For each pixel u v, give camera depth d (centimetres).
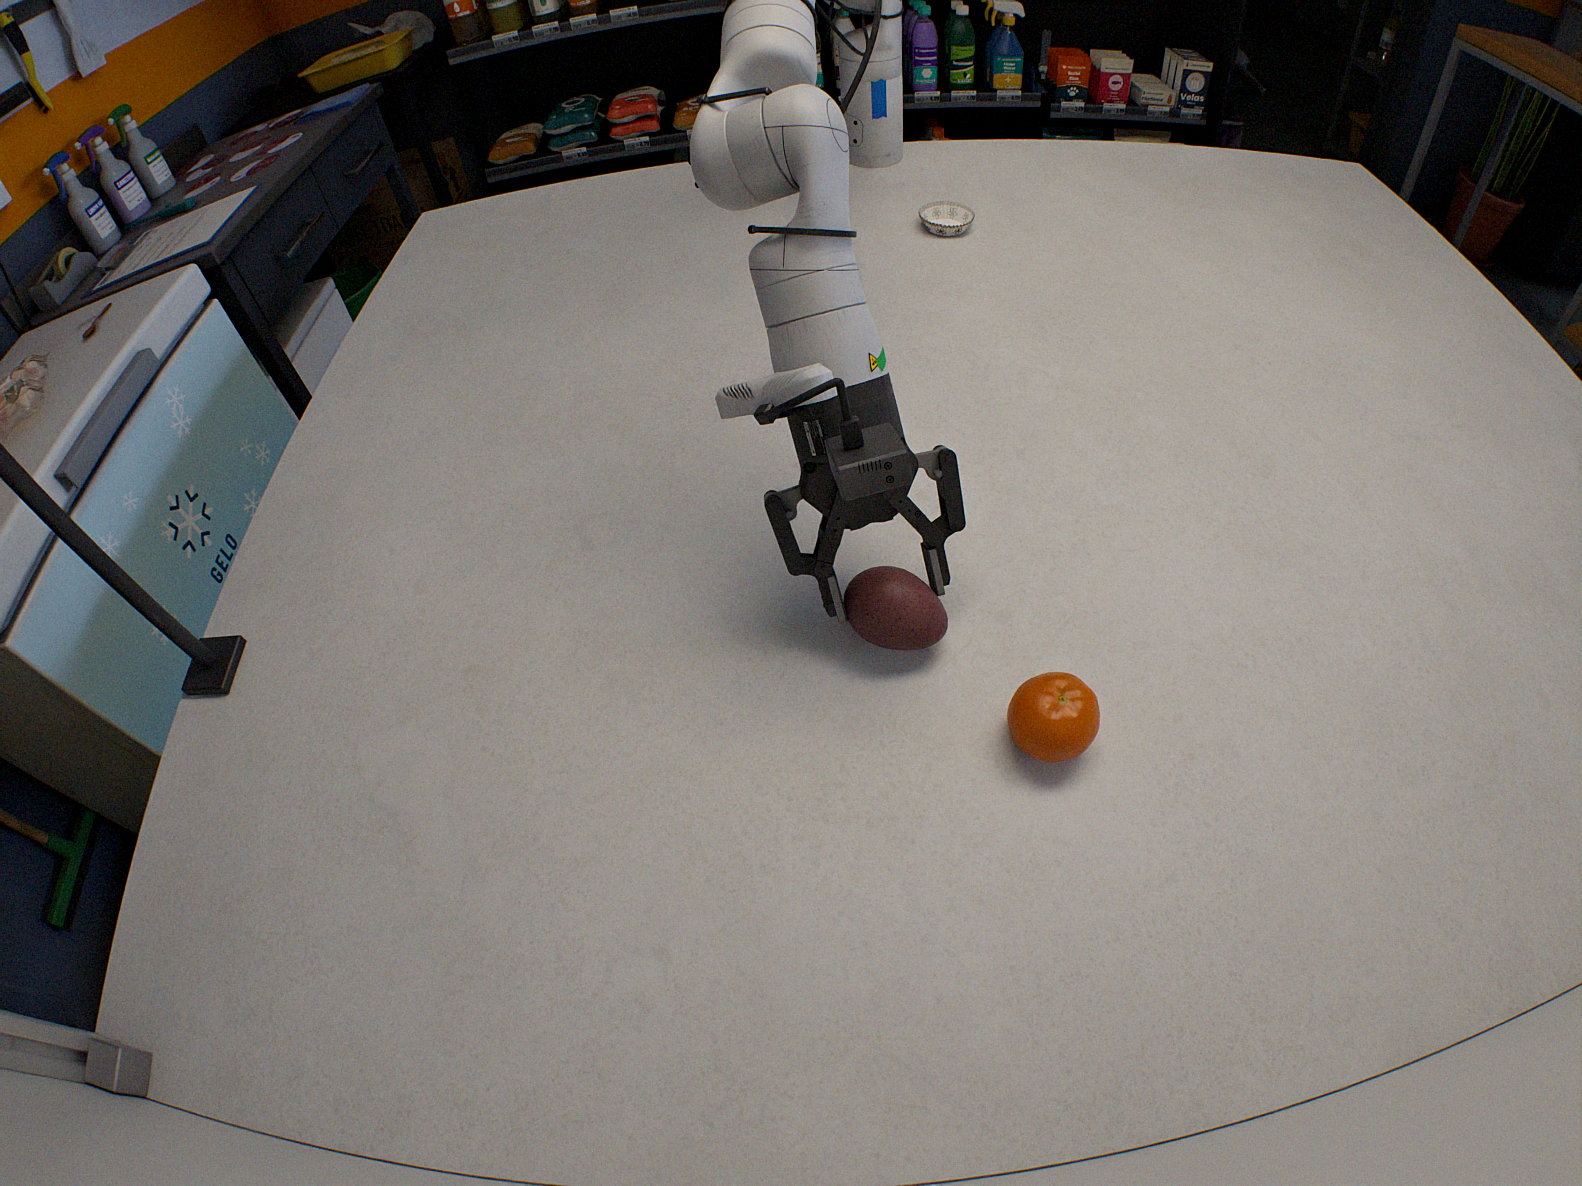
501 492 71.0
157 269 96.2
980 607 58.5
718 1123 38.4
